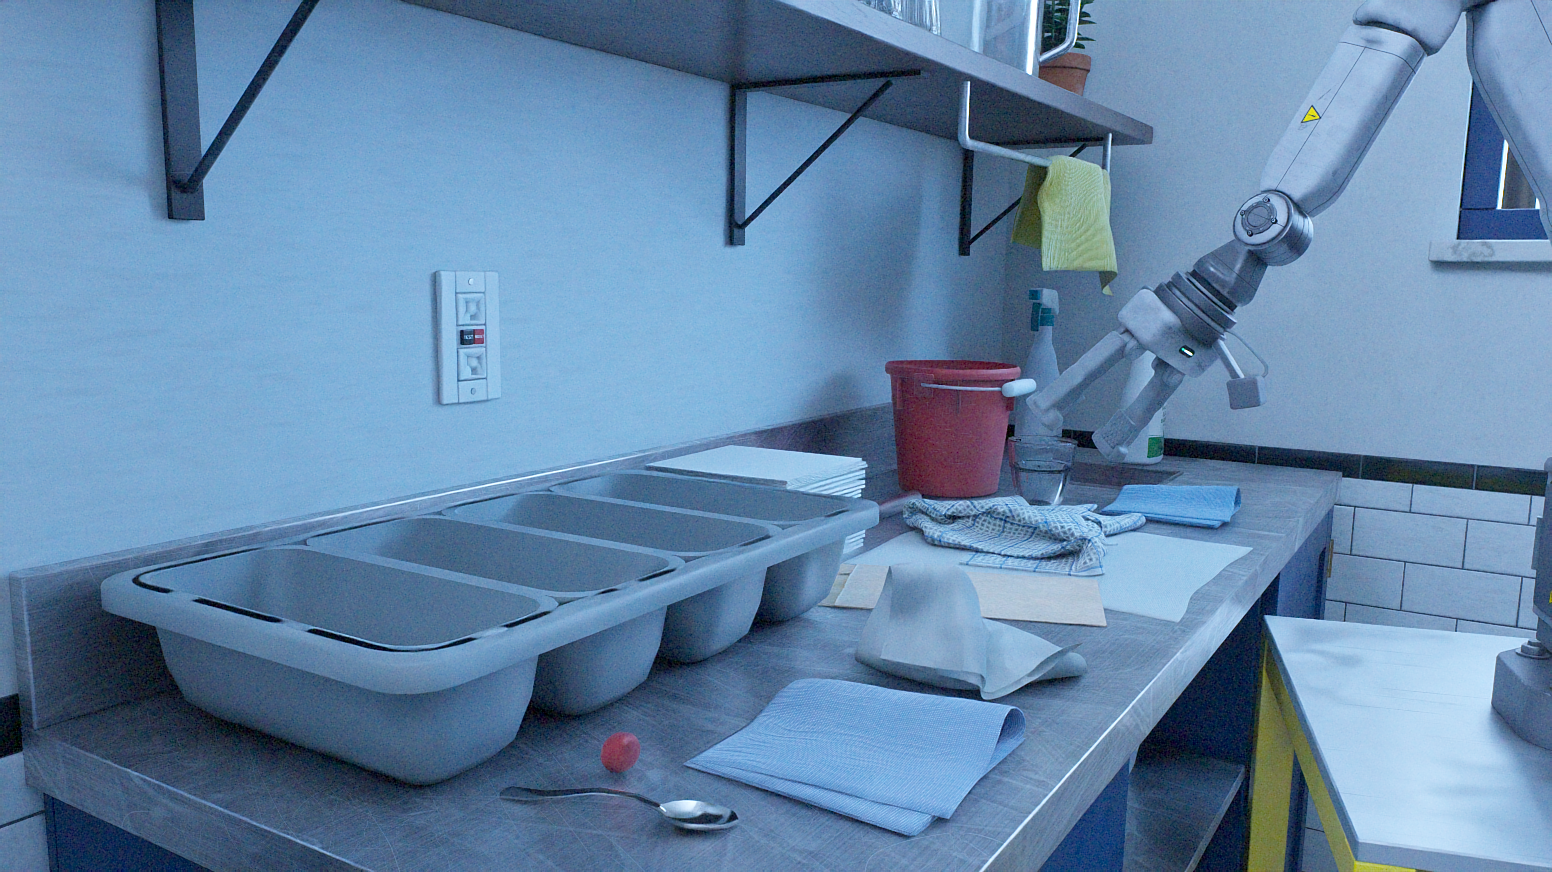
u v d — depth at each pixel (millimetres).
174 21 784
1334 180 905
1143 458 1834
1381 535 1853
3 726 743
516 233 1083
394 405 982
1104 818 802
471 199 1033
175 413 820
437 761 644
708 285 1348
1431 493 1809
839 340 1625
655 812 642
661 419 1296
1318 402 1878
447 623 748
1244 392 928
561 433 1160
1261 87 1867
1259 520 1437
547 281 1123
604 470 1187
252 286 861
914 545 1273
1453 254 1726
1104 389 2056
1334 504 1885
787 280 1494
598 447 1210
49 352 745
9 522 735
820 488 1178
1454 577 1807
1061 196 1545
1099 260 1591
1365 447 1850
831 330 1603
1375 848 780
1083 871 769
